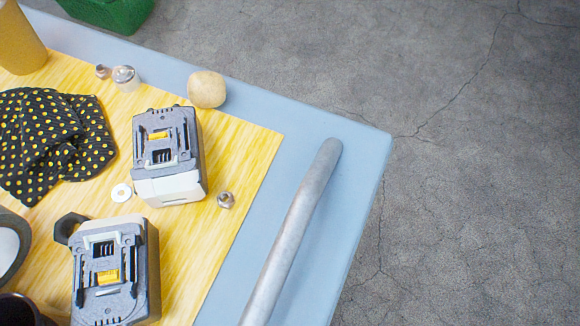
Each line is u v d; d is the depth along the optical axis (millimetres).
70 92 528
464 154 1465
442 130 1509
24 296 340
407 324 1221
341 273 427
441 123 1523
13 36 484
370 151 486
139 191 415
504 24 1730
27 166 452
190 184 418
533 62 1639
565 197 1387
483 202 1384
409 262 1301
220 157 484
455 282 1271
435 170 1439
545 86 1588
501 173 1430
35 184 466
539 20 1736
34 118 472
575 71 1617
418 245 1324
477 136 1496
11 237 416
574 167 1435
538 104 1552
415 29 1726
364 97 1579
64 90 530
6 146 481
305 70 1641
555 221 1351
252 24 1753
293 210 398
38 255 436
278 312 409
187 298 414
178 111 457
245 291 418
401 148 1479
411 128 1515
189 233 444
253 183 468
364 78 1619
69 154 463
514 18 1743
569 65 1630
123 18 1621
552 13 1752
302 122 506
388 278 1280
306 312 409
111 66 549
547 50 1665
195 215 453
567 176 1421
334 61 1658
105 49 562
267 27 1744
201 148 464
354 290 1266
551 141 1482
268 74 1635
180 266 428
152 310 379
